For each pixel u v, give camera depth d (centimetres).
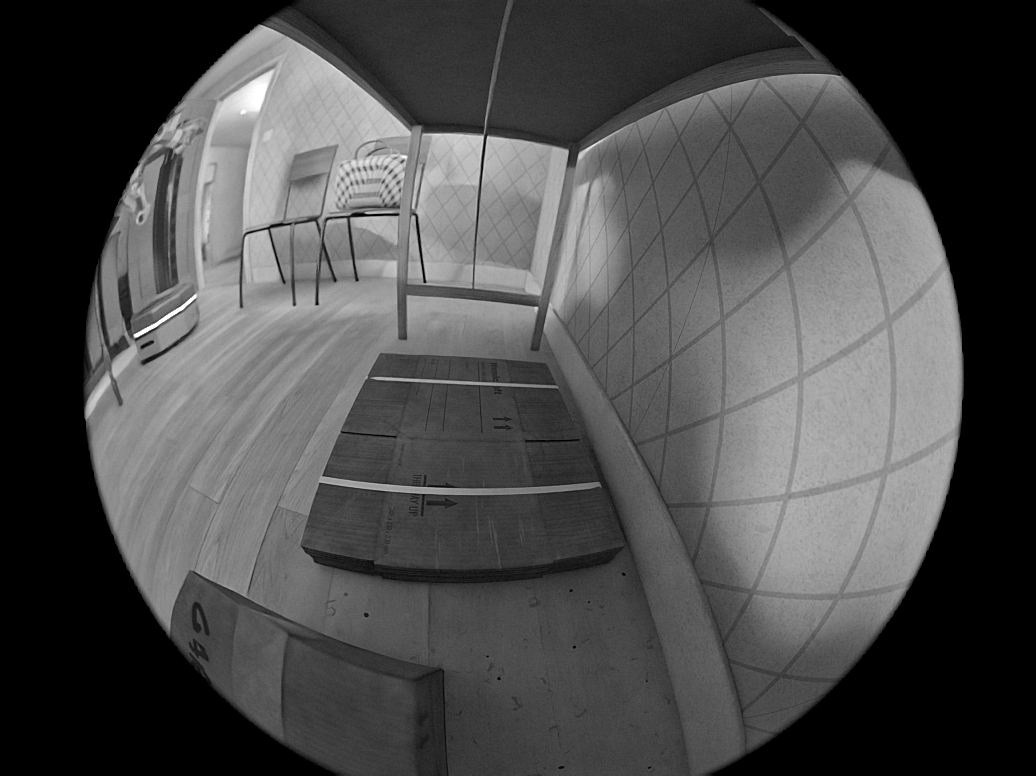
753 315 22.8
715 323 29.0
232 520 24.0
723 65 9.8
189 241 83.2
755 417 22.1
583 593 31.9
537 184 137.9
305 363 67.3
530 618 27.9
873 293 7.5
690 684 13.8
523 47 19.8
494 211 144.8
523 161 129.0
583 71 25.0
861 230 7.0
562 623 27.5
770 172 15.7
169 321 44.7
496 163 128.3
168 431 26.3
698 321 32.2
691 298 33.5
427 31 13.6
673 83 20.1
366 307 110.5
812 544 11.1
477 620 26.7
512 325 114.7
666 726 9.4
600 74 24.8
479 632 25.1
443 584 30.4
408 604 26.4
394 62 20.7
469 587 30.8
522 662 21.9
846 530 7.9
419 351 84.3
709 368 30.0
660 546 31.7
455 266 159.3
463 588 30.5
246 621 5.3
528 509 37.3
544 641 25.0
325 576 25.4
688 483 31.1
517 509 37.0
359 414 46.7
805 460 14.9
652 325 43.3
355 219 132.9
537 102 41.3
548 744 9.9
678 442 34.6
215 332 70.2
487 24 13.6
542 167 132.0
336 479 33.8
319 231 111.8
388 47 15.5
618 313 55.5
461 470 41.4
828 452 12.5
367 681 6.5
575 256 84.0
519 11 10.6
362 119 95.5
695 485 29.7
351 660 7.7
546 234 127.8
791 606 9.7
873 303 7.7
